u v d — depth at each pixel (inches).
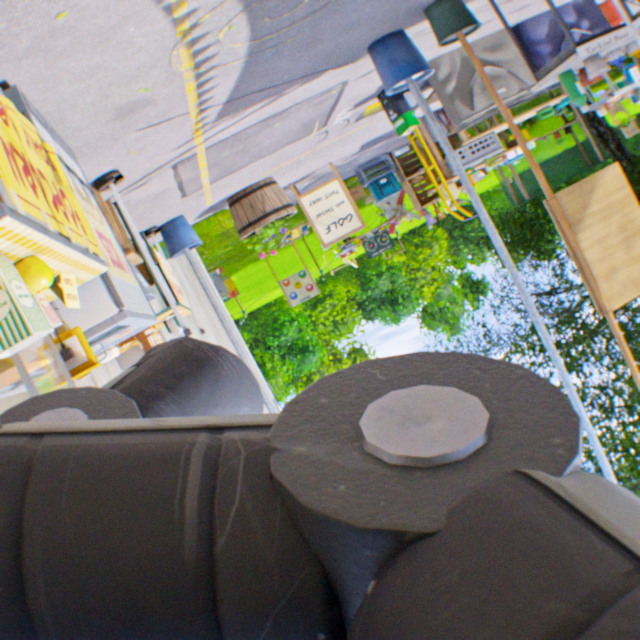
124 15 101.87
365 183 417.81
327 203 354.14
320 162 335.26
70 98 121.57
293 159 293.24
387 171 416.58
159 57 124.85
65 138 139.34
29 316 57.19
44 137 107.06
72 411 3.74
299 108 214.82
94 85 121.78
